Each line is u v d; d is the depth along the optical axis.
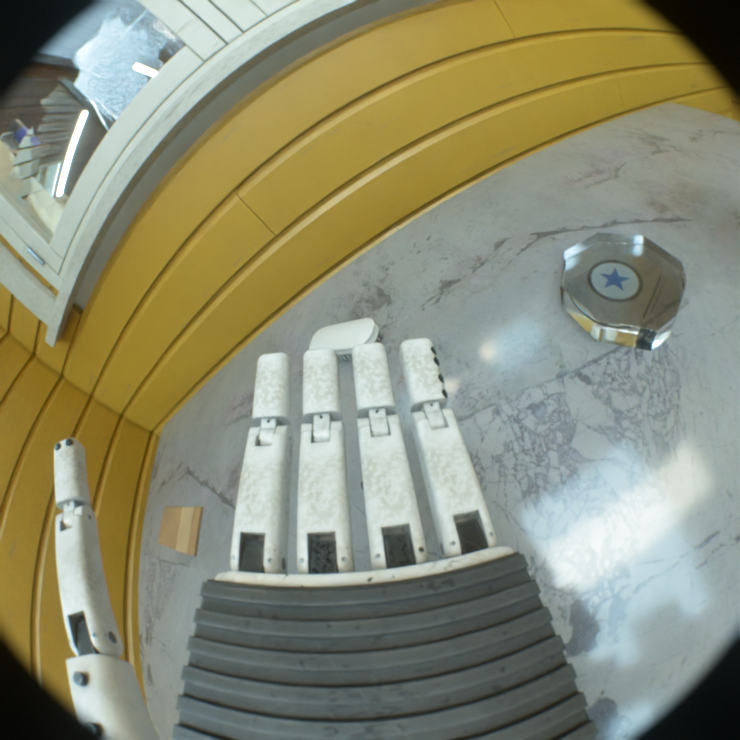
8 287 0.284
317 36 0.251
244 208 0.443
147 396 0.679
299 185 0.440
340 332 0.310
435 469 0.079
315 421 0.097
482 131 0.410
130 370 0.604
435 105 0.367
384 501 0.073
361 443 0.089
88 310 0.458
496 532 0.149
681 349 0.122
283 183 0.430
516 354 0.212
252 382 0.438
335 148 0.405
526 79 0.318
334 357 0.110
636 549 0.089
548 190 0.297
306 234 0.511
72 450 0.065
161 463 0.517
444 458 0.082
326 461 0.083
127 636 0.303
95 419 0.598
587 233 0.225
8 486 0.244
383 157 0.433
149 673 0.181
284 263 0.542
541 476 0.153
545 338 0.203
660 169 0.187
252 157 0.381
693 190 0.143
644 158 0.213
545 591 0.109
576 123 0.384
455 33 0.251
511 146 0.436
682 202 0.153
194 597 0.244
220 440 0.402
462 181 0.488
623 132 0.266
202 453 0.416
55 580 0.236
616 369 0.153
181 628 0.220
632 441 0.125
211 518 0.311
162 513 0.401
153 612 0.264
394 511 0.070
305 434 0.091
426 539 0.172
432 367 0.106
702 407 0.096
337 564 0.062
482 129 0.407
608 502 0.117
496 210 0.334
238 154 0.369
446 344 0.260
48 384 0.472
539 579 0.116
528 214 0.294
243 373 0.478
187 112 0.257
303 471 0.081
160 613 0.255
